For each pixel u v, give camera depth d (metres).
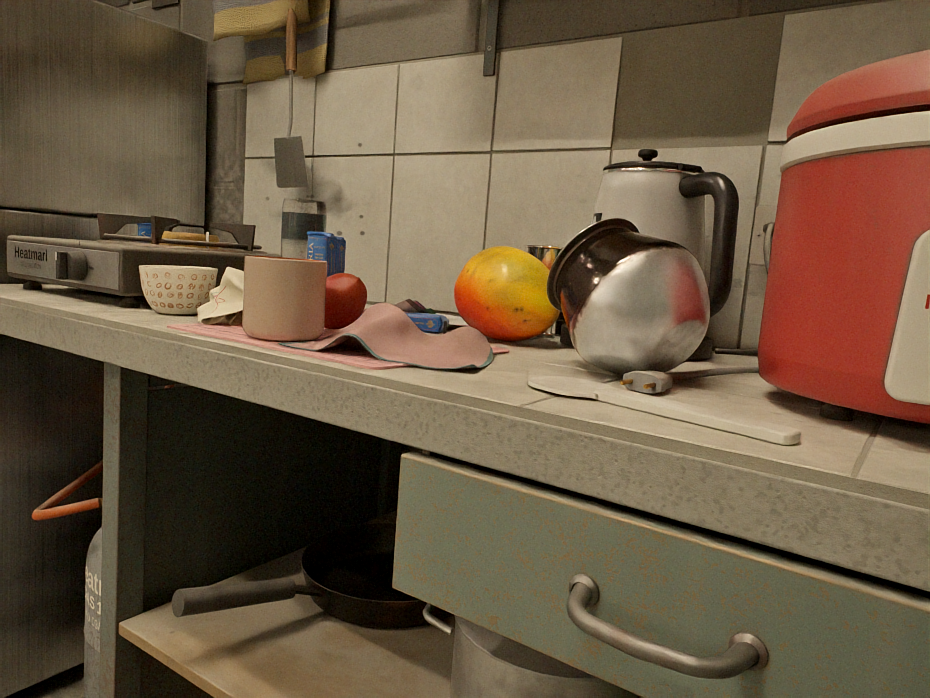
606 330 0.574
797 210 0.507
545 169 1.033
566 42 1.005
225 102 1.455
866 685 0.357
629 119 0.959
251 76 1.386
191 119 1.415
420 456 0.524
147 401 0.808
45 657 1.323
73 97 1.227
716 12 0.889
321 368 0.577
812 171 0.492
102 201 1.291
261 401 0.622
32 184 1.192
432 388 0.511
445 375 0.565
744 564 0.387
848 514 0.360
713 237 0.722
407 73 1.168
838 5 0.810
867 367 0.449
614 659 0.436
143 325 0.730
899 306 0.434
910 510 0.344
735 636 0.390
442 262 1.153
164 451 0.855
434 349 0.650
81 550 1.350
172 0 1.527
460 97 1.110
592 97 0.984
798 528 0.374
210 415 0.903
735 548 0.394
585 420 0.443
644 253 0.569
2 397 1.198
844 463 0.383
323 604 0.855
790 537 0.376
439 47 1.137
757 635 0.386
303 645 0.795
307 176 1.319
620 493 0.431
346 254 1.277
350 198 1.262
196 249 0.987
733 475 0.391
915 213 0.427
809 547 0.371
